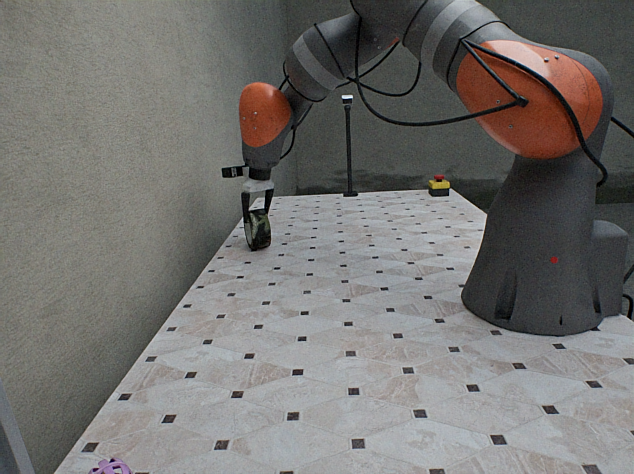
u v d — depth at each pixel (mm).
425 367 626
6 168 530
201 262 1264
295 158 4132
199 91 1303
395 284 909
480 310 749
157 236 967
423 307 803
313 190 4379
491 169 4219
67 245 646
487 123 651
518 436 489
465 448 477
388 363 641
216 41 1511
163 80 1032
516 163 758
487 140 4132
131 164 858
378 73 3989
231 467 471
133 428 538
